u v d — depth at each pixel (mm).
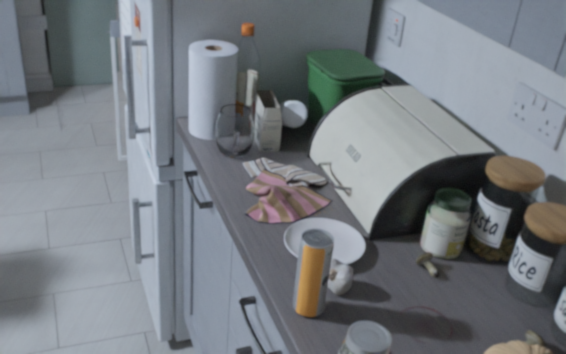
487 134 1445
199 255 1850
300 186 1482
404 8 1706
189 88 1647
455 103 1544
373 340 905
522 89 1309
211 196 1487
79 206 2998
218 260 1629
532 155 1318
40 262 2624
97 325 2333
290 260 1250
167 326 2184
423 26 1632
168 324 2181
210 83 1593
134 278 2574
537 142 1300
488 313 1152
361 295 1173
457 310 1154
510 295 1201
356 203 1382
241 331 1451
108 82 4290
